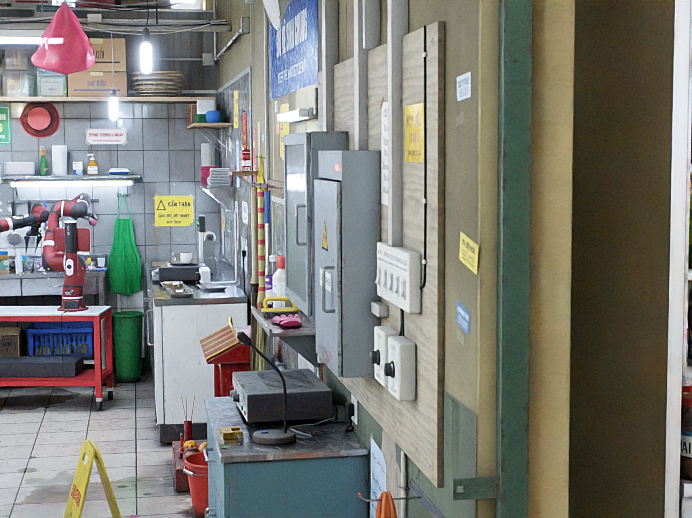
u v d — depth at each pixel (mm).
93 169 8988
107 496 4606
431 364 2651
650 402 3135
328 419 3803
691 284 3237
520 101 2288
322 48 3887
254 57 6482
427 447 2705
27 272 8533
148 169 9185
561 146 2346
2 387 8659
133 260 9206
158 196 9216
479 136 2314
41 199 9053
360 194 3146
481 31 2294
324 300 3197
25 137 8996
